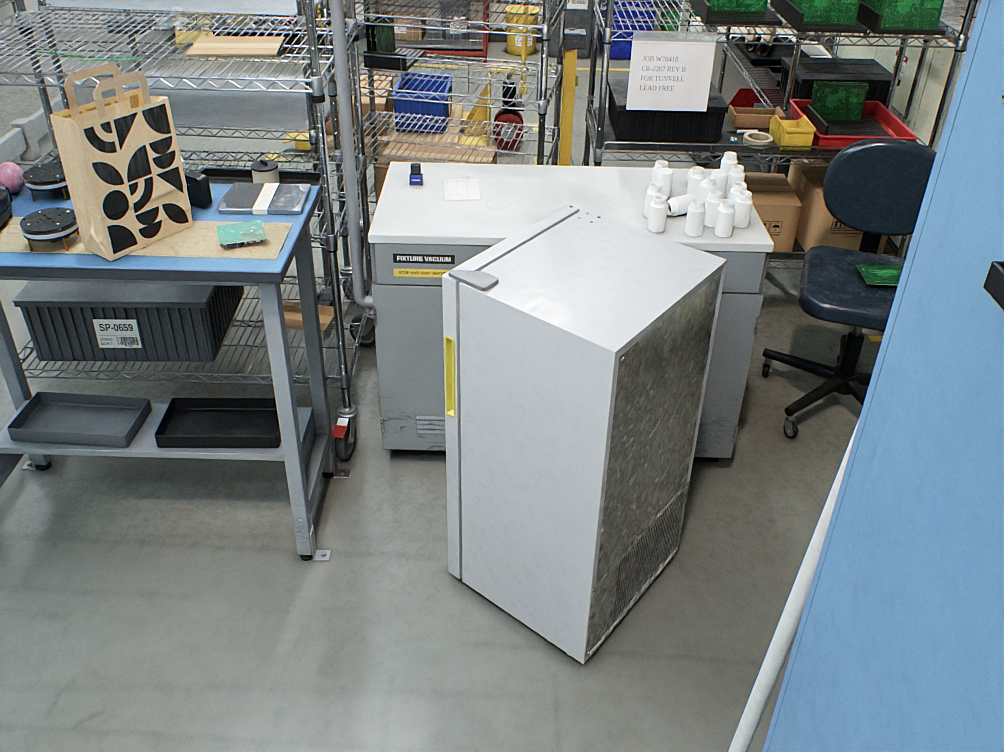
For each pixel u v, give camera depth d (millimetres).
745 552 2423
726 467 2715
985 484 599
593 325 1700
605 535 1914
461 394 1979
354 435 2736
